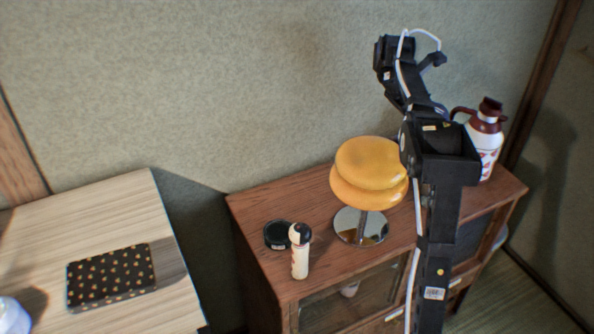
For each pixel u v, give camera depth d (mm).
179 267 852
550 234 1886
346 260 1100
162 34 908
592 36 1450
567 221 1781
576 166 1670
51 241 889
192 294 806
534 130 1814
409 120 598
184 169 1160
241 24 980
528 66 1635
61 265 844
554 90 1665
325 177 1332
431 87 1433
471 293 1972
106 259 779
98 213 954
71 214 949
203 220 1313
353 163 984
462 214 1222
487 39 1418
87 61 865
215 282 1536
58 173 986
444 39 1321
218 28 960
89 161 1008
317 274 1067
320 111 1264
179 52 951
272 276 1061
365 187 969
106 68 894
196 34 944
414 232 1172
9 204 970
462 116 1624
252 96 1119
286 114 1210
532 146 1848
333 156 1413
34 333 729
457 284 1581
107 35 853
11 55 784
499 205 1272
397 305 1427
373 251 1122
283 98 1170
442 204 515
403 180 1032
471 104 1605
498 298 1949
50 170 972
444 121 589
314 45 1111
